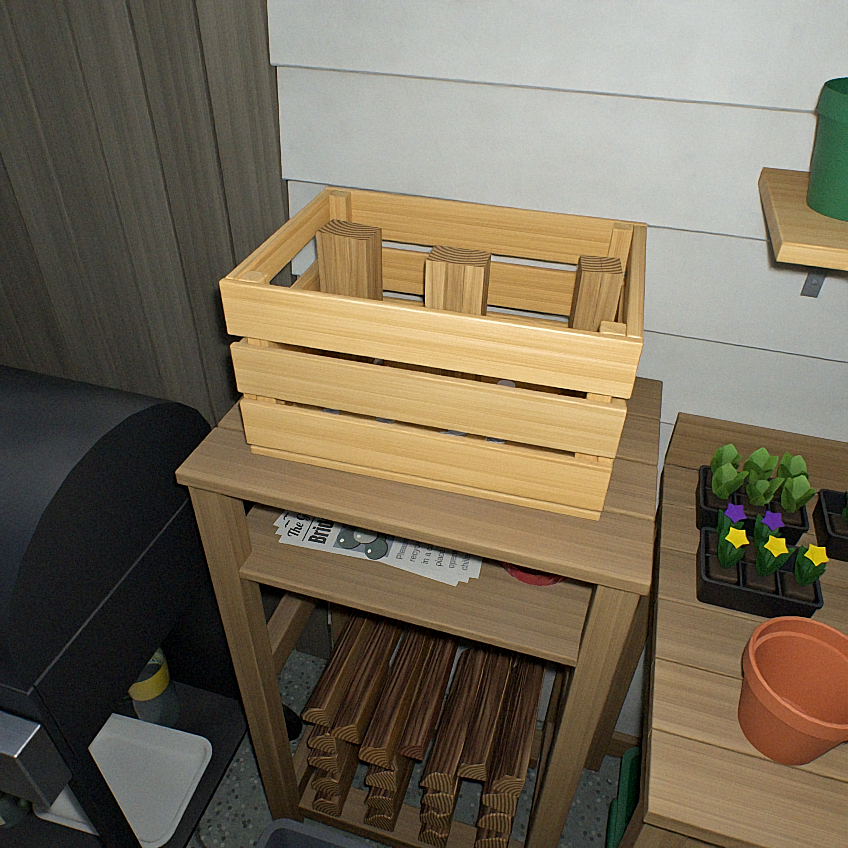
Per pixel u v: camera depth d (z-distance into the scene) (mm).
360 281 880
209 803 1505
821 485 1026
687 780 699
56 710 819
